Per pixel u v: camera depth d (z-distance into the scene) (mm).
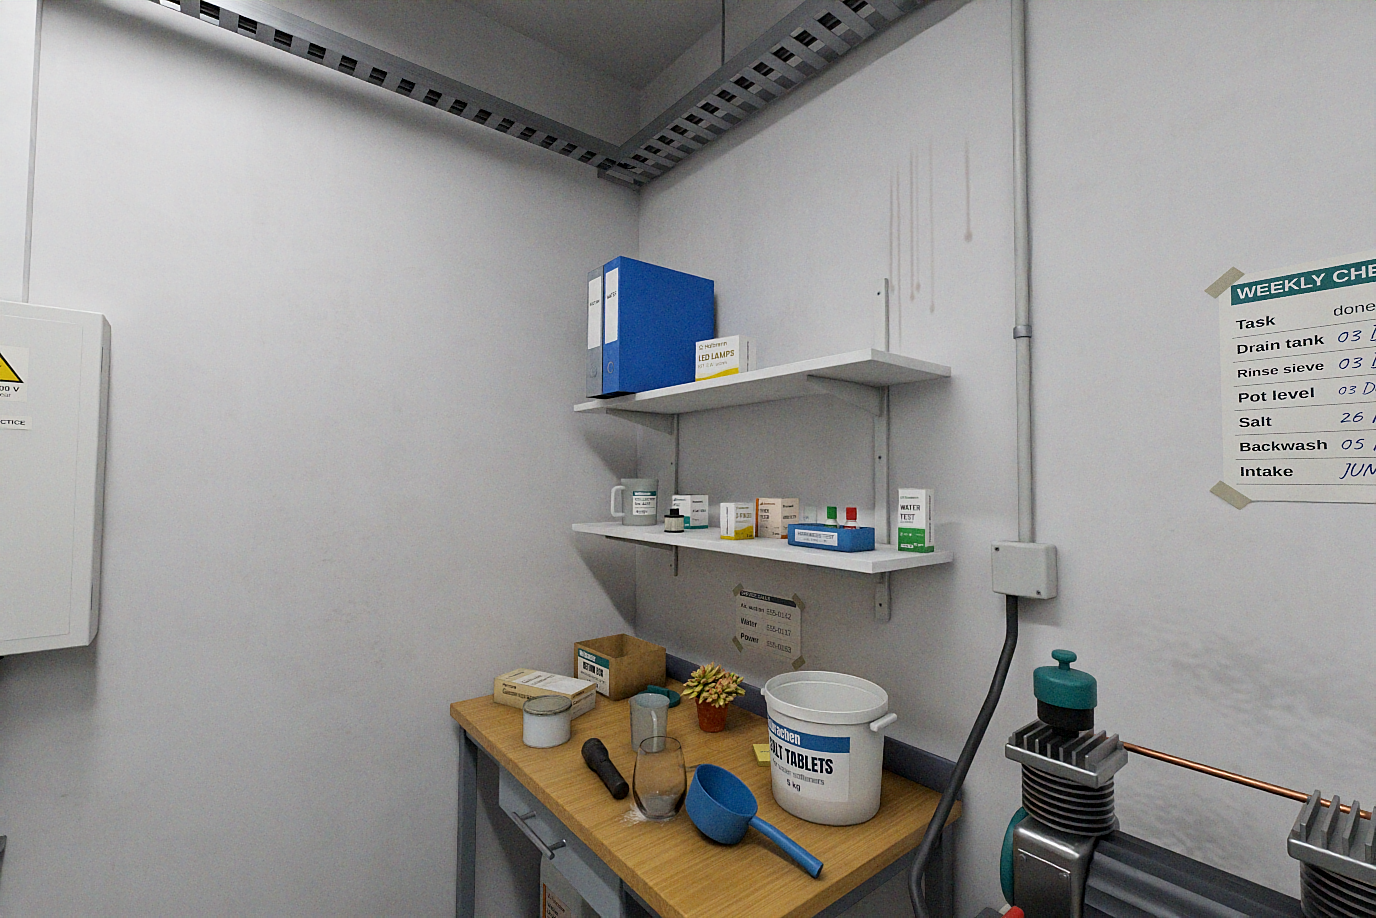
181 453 1223
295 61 1363
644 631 1848
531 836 1083
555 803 1051
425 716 1498
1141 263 891
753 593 1489
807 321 1383
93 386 1058
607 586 1830
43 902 1088
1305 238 759
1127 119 910
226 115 1283
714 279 1641
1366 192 720
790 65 1331
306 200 1370
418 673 1491
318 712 1358
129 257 1182
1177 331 856
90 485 1053
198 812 1225
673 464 1736
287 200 1347
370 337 1444
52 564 1021
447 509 1544
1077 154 961
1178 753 841
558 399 1745
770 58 1307
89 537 1050
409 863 1467
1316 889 546
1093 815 682
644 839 935
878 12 1223
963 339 1097
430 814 1500
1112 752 712
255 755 1285
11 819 1067
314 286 1375
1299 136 766
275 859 1302
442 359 1546
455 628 1549
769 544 1169
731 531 1249
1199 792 823
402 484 1479
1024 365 994
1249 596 789
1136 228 897
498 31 1662
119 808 1153
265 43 1272
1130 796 883
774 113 1483
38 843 1086
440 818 1514
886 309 1214
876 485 1213
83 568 1045
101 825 1137
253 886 1277
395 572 1464
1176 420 854
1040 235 1001
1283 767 760
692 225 1722
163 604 1200
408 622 1480
